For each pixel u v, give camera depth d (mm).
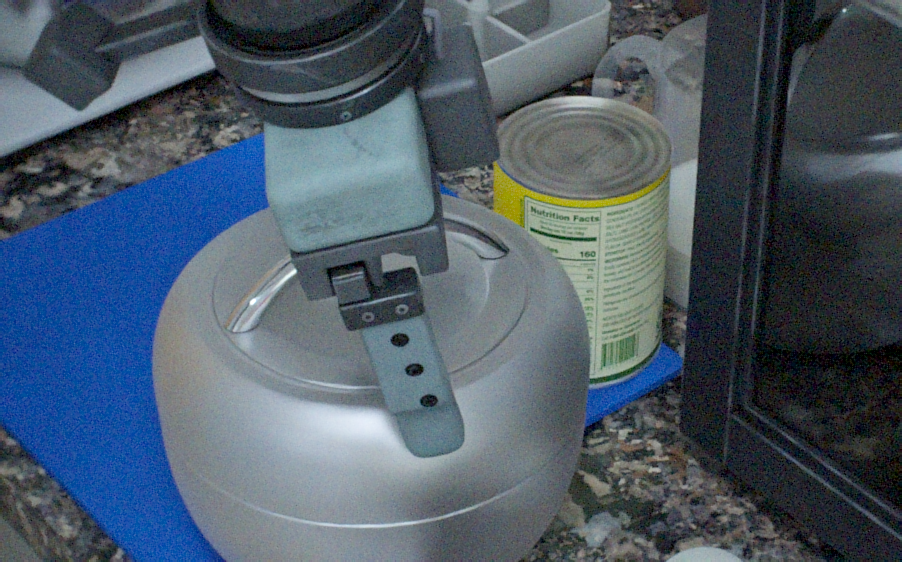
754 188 795
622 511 883
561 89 1143
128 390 930
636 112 932
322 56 639
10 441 909
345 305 676
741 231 806
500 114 1115
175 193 1049
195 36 675
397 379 703
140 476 886
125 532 860
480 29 1145
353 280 669
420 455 735
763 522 880
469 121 687
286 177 649
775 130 778
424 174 655
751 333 832
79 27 683
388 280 680
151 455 897
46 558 886
